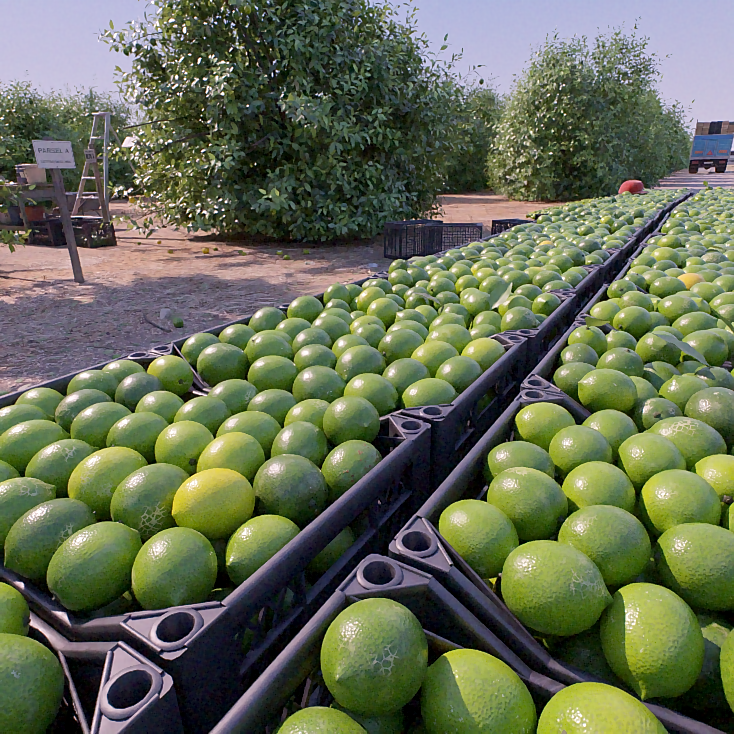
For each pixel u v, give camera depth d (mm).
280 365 754
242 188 6161
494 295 1059
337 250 5847
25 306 3699
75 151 11920
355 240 6643
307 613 435
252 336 903
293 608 427
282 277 4488
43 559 421
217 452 506
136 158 5279
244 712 281
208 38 5948
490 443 559
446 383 678
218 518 437
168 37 6856
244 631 378
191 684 330
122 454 518
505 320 954
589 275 1357
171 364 751
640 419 632
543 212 9007
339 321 939
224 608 347
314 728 276
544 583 349
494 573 410
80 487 490
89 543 400
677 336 920
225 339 933
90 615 453
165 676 304
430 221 5203
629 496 454
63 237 7296
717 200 3614
